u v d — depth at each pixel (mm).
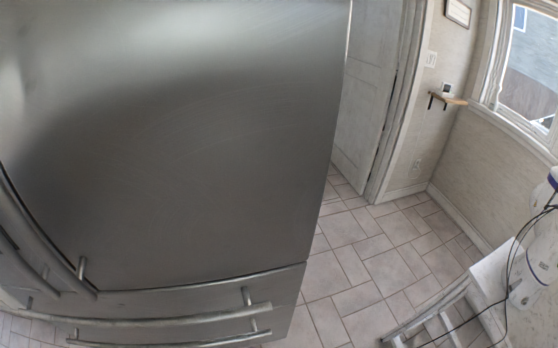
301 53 192
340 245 1466
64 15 95
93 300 242
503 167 1103
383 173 1594
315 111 236
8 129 117
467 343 780
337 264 1345
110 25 123
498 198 1167
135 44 142
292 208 320
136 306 387
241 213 296
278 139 244
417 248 1417
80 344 382
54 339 643
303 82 211
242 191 274
